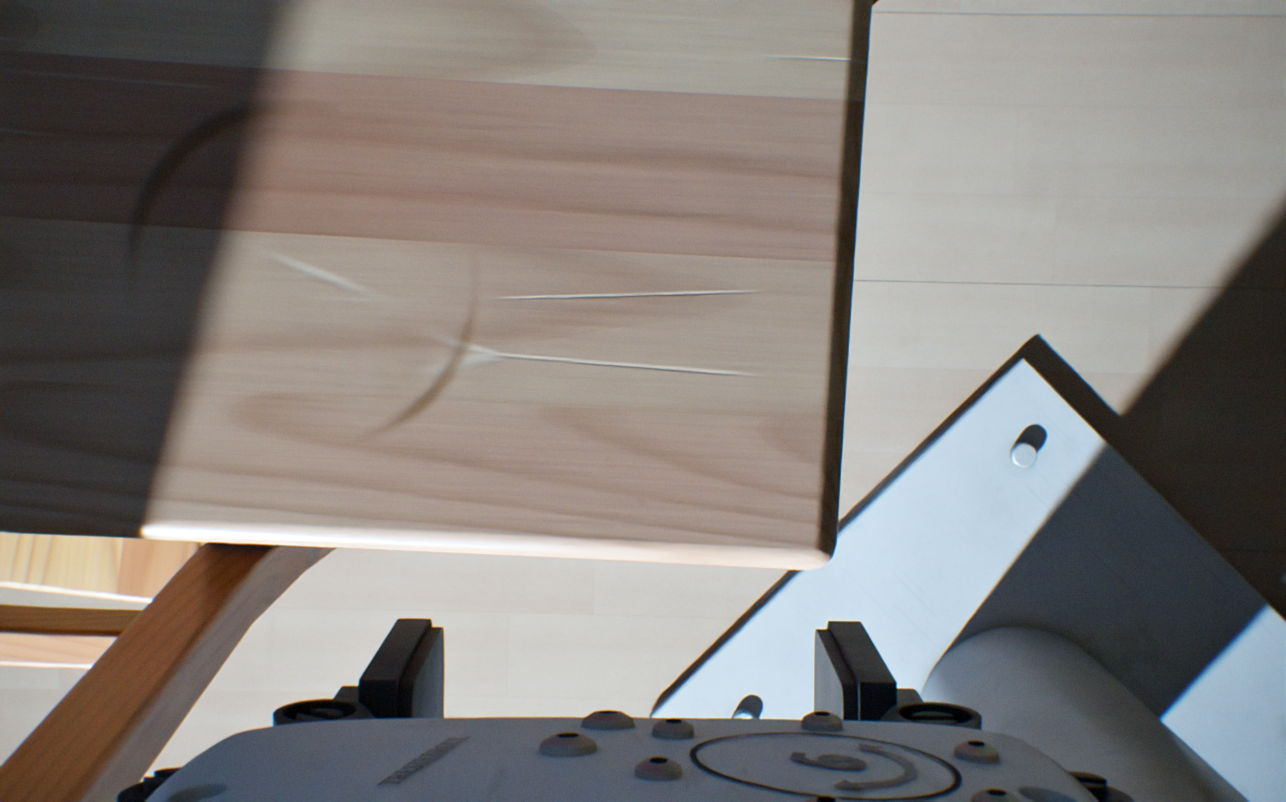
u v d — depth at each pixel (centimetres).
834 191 48.6
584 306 48.9
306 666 126.4
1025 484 123.7
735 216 48.6
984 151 122.8
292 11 48.1
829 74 48.3
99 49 48.2
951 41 122.0
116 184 48.6
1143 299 123.8
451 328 48.9
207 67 48.3
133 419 49.2
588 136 48.4
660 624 126.1
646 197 48.6
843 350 49.3
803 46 48.2
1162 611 124.6
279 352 49.0
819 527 49.5
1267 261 123.5
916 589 124.5
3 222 48.7
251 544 79.5
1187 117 122.5
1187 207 123.1
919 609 124.6
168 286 48.8
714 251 48.7
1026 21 121.9
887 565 124.3
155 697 62.4
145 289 48.8
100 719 59.8
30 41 48.2
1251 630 124.7
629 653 126.3
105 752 57.6
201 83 48.3
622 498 49.4
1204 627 124.7
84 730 58.9
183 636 67.8
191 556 77.3
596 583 125.8
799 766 16.7
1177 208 123.2
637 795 15.5
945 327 124.0
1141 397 124.4
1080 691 106.9
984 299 123.8
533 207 48.6
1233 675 125.0
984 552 124.2
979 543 124.1
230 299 48.9
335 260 48.8
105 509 49.4
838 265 48.8
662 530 49.5
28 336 49.0
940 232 123.3
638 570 125.7
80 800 54.7
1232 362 124.2
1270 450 124.8
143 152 48.5
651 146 48.4
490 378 49.1
